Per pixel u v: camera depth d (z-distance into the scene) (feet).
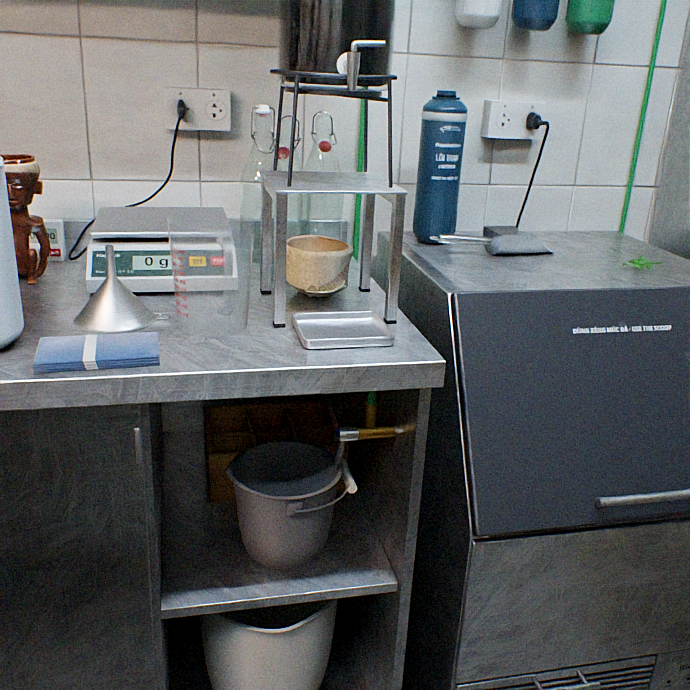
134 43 4.330
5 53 4.201
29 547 3.182
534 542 3.580
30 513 3.125
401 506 3.759
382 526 4.135
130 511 3.228
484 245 4.579
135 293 3.882
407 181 5.005
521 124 4.908
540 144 5.122
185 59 4.423
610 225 5.478
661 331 3.858
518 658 3.849
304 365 3.091
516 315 3.692
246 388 3.048
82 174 4.528
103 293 3.386
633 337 3.816
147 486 3.276
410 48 4.690
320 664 4.335
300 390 3.107
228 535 4.155
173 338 3.307
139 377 2.926
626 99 5.143
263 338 3.360
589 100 5.086
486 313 3.658
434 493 4.022
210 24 4.382
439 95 4.399
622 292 3.845
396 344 3.370
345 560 3.999
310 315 3.566
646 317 3.852
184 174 4.662
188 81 4.471
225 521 4.278
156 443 3.907
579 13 4.556
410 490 3.606
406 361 3.186
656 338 3.844
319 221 4.895
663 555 3.812
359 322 3.597
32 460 3.040
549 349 3.700
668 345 3.853
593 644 3.939
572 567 3.698
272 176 3.622
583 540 3.648
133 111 4.463
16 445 3.001
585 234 5.193
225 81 4.516
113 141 4.498
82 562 3.267
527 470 3.569
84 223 4.565
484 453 3.536
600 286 3.963
